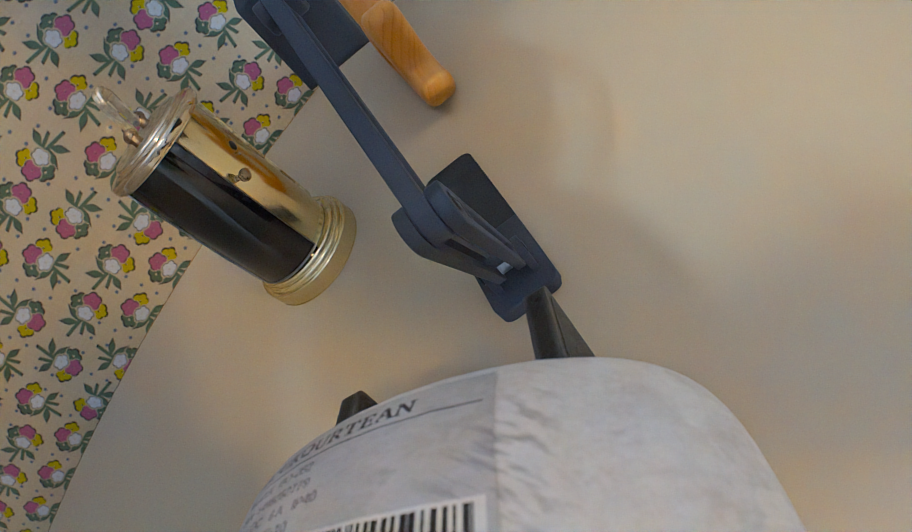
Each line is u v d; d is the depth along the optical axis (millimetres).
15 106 203
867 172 111
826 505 82
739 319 115
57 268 248
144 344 298
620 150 164
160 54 258
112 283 278
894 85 115
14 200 218
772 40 151
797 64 140
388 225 211
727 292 121
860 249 104
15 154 211
